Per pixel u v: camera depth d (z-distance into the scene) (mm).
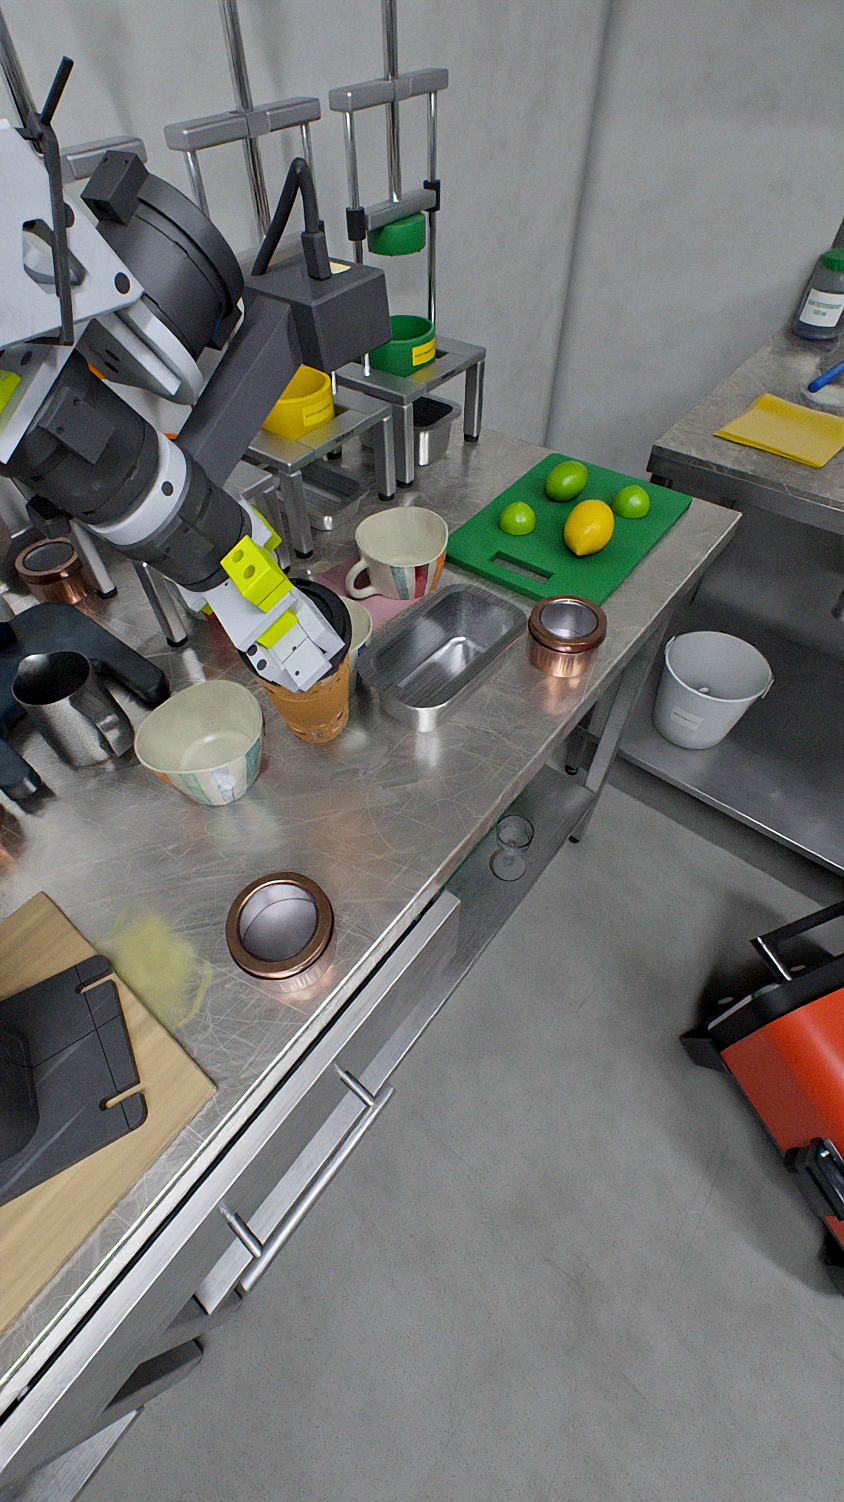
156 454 286
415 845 552
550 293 1461
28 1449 378
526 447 972
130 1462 936
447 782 592
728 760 1438
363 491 841
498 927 1174
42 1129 412
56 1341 381
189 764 611
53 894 538
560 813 1319
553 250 1389
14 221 198
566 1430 937
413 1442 936
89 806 593
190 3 676
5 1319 362
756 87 1102
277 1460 931
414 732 631
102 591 775
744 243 1244
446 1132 1178
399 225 743
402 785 592
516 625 627
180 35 683
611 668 675
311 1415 958
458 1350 995
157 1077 437
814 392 1036
